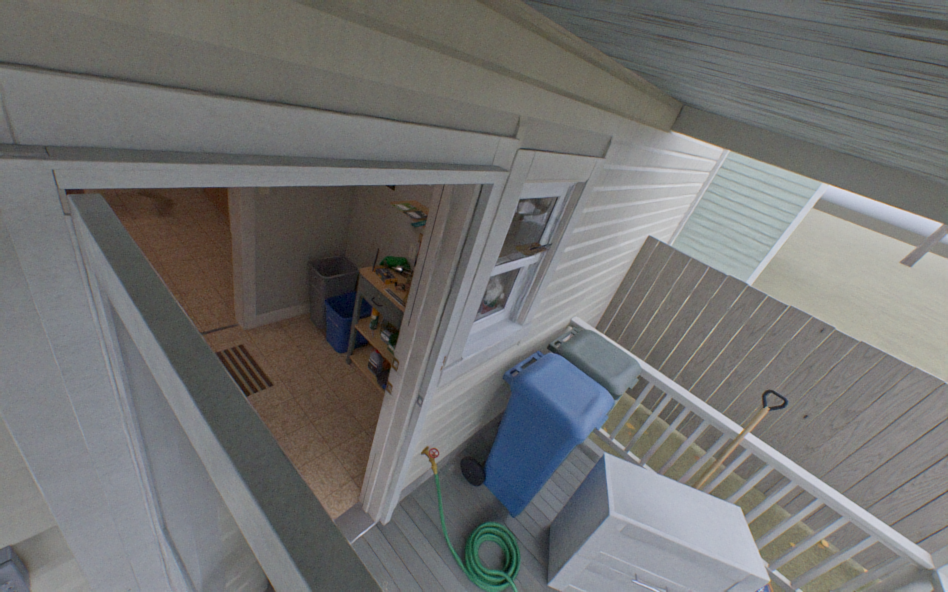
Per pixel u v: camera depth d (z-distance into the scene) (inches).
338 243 127.28
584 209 74.24
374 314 107.77
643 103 66.85
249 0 20.89
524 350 95.20
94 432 26.01
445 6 29.54
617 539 70.52
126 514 31.66
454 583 77.59
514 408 81.85
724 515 74.95
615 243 103.38
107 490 29.15
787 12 17.18
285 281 120.08
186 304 120.02
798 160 72.59
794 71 26.38
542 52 40.53
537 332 95.02
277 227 108.28
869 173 66.93
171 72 20.51
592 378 89.18
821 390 107.15
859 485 106.21
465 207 46.18
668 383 98.83
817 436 110.03
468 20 31.73
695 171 129.74
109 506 30.07
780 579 91.53
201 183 22.37
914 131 31.87
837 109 33.73
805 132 57.49
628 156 75.38
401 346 61.56
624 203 91.03
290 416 98.11
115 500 30.15
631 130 69.43
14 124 17.08
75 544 31.01
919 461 97.30
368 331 109.83
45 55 17.16
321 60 25.15
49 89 17.27
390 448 71.21
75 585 33.68
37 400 23.54
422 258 53.45
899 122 30.55
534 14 36.73
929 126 28.53
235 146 23.94
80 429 26.37
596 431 116.36
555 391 79.76
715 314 120.36
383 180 32.02
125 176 19.69
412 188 102.38
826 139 57.12
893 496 102.04
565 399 78.57
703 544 68.13
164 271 129.71
